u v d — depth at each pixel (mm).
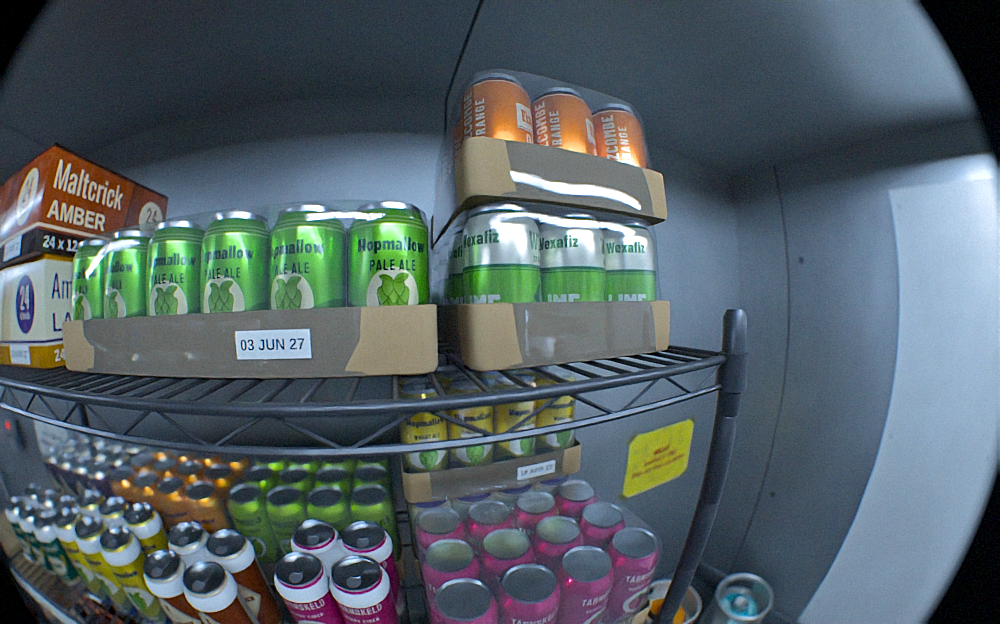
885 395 384
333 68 464
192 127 462
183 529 232
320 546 287
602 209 254
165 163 449
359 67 478
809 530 534
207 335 180
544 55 474
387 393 628
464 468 402
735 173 873
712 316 894
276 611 251
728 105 511
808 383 665
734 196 921
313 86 506
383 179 606
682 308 846
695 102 540
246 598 221
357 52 433
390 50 444
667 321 280
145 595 143
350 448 160
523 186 231
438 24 390
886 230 371
